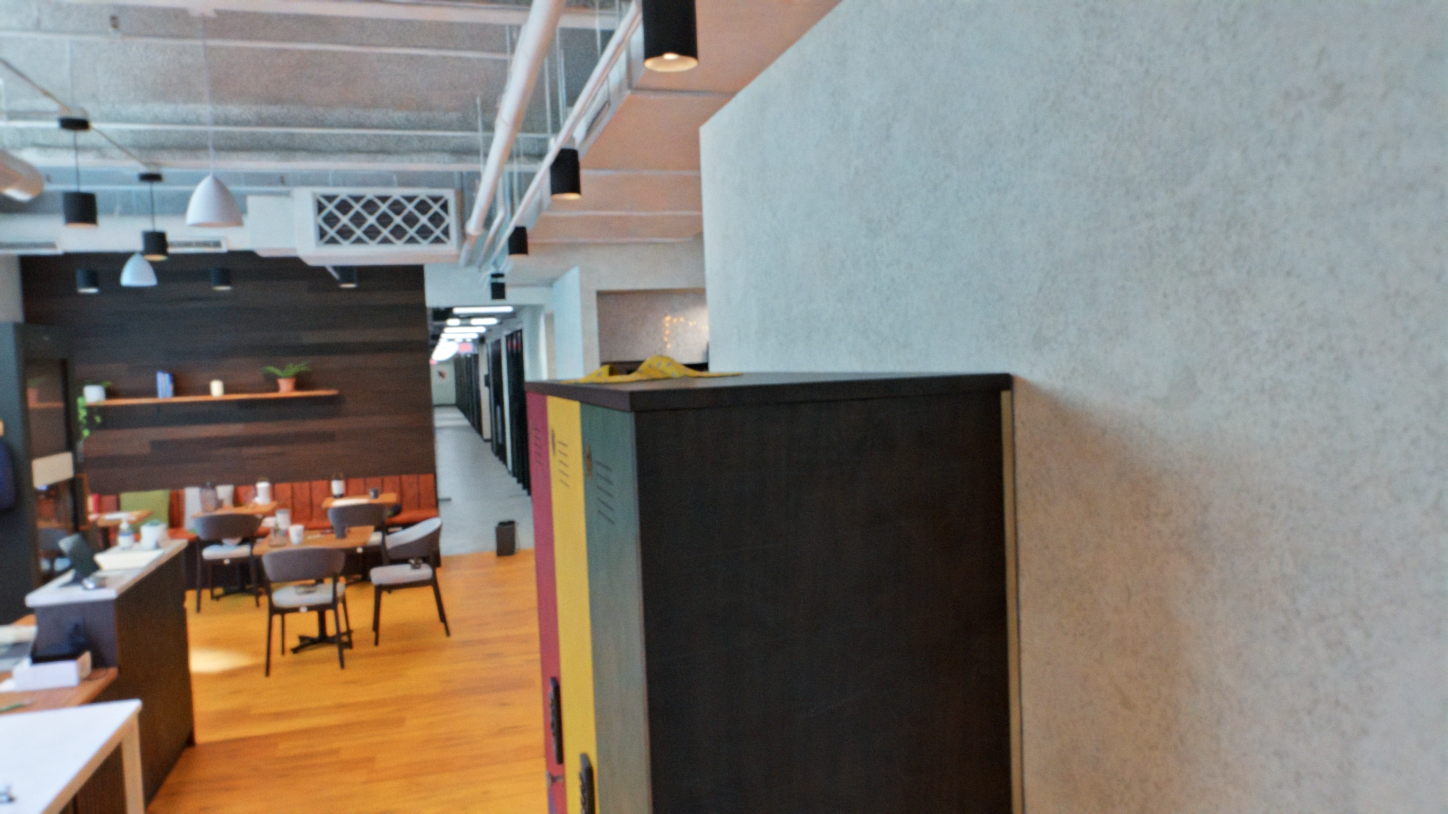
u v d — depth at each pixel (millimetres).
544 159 6839
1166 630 949
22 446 5997
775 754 1109
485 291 10145
